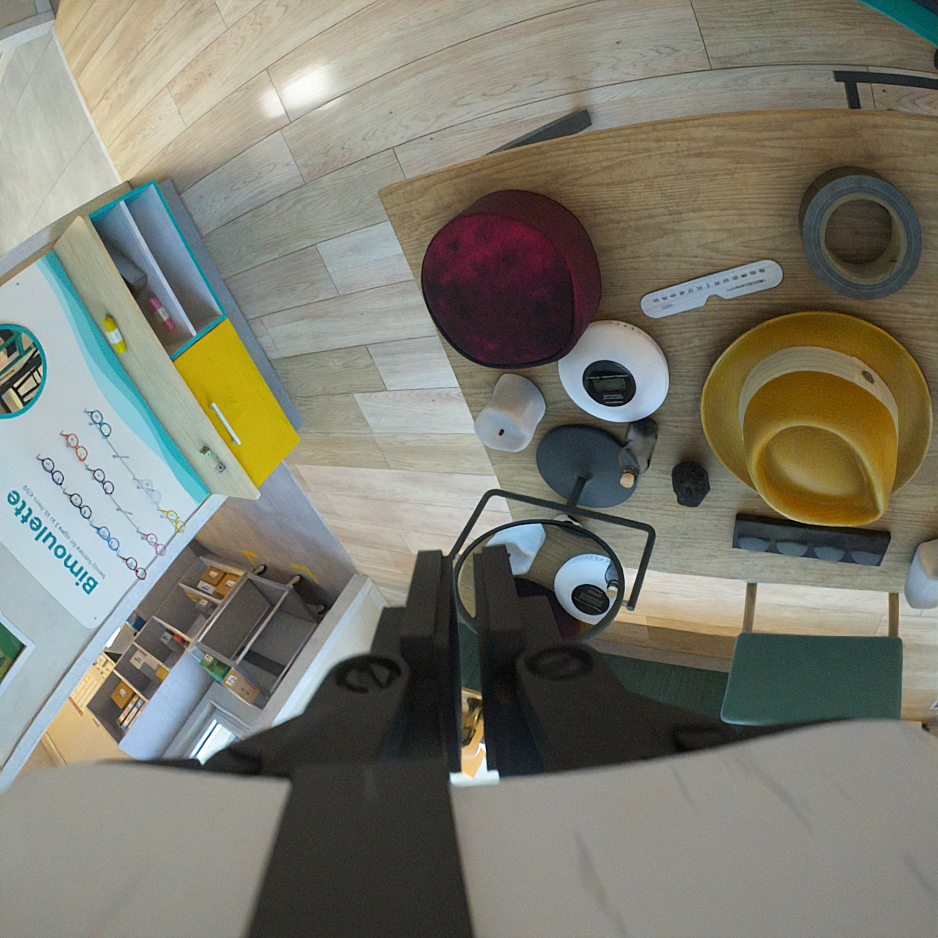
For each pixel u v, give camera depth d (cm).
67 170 183.9
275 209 157.9
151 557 201.7
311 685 286.6
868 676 81.0
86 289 159.3
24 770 280.8
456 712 8.3
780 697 89.2
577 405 67.1
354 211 146.9
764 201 39.3
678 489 63.6
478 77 103.4
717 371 52.8
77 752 367.0
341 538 303.6
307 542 331.6
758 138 35.5
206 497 228.7
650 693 219.1
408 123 119.4
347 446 235.1
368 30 102.4
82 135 163.8
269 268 178.6
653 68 85.8
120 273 158.6
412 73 108.3
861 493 44.4
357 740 5.5
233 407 198.9
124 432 189.0
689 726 5.6
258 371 207.7
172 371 169.6
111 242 163.2
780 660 95.2
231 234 174.0
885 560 58.0
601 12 80.7
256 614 426.9
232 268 186.7
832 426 40.2
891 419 41.6
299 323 192.6
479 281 50.0
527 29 90.1
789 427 44.4
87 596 175.8
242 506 343.3
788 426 43.3
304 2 100.0
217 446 191.0
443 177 52.6
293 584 374.4
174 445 209.7
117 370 183.8
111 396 182.7
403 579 304.0
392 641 9.0
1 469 144.6
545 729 5.5
